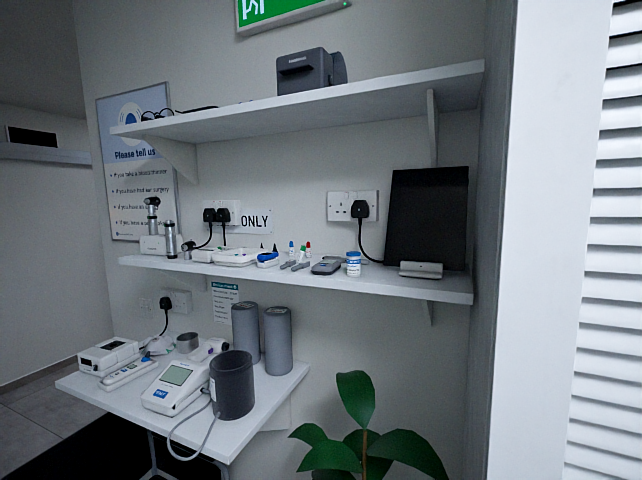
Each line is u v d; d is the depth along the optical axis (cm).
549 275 29.4
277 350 91.9
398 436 62.2
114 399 84.0
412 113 73.5
